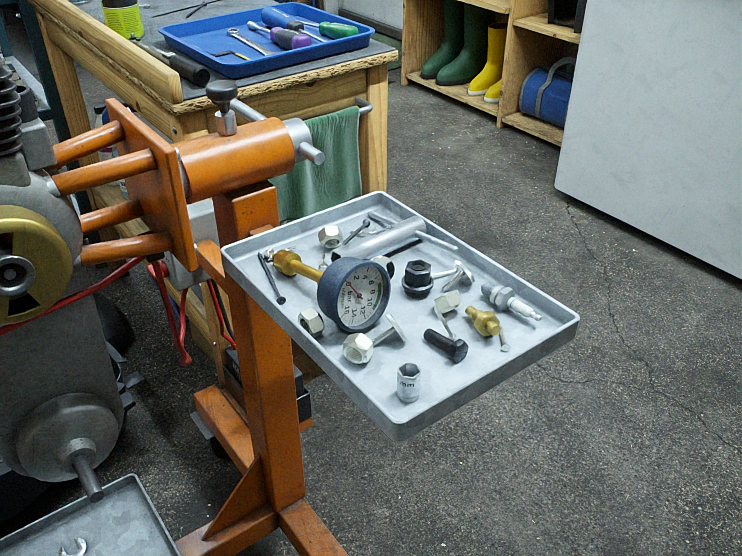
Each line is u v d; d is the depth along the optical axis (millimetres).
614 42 1908
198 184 716
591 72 2005
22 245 575
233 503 1065
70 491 1349
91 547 1051
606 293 1873
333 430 1475
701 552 1232
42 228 580
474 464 1397
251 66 1039
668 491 1340
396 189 2376
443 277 702
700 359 1652
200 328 1353
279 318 636
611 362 1645
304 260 729
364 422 1493
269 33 1190
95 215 732
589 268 1972
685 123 1821
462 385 545
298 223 761
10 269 582
